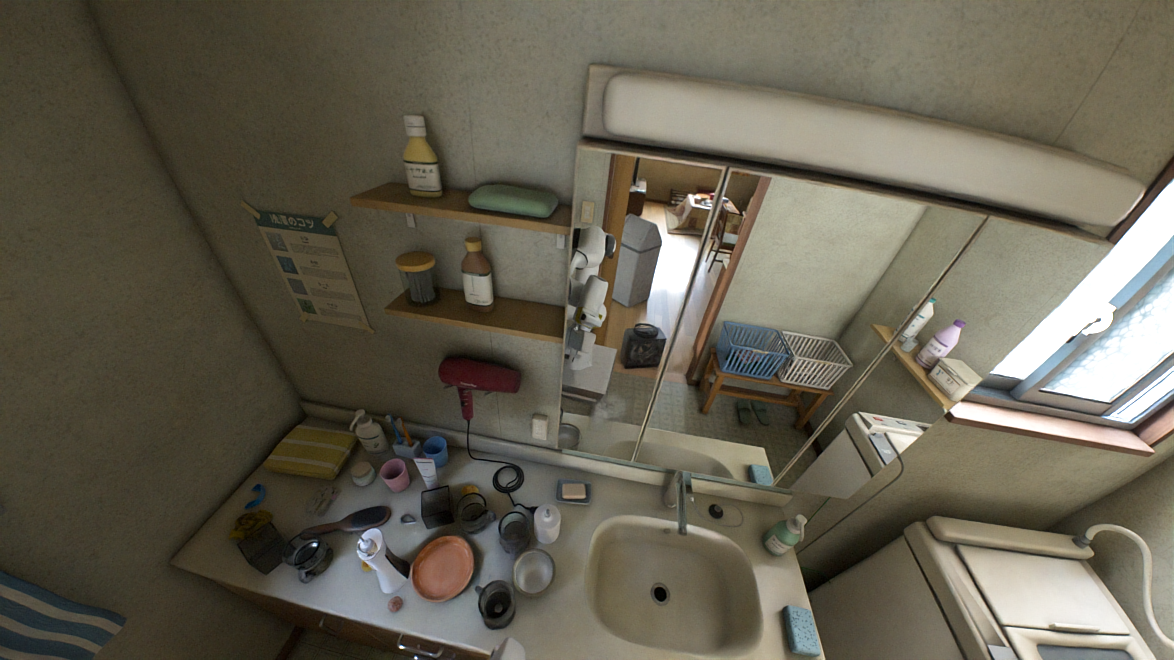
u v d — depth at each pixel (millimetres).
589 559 932
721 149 407
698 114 379
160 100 597
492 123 557
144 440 729
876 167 384
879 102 461
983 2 376
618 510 1046
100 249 606
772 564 959
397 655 1286
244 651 1051
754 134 383
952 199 442
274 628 1167
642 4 439
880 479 969
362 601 799
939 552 849
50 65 479
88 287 598
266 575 813
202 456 864
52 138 507
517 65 503
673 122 388
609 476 1135
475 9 466
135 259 665
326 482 1017
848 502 1061
